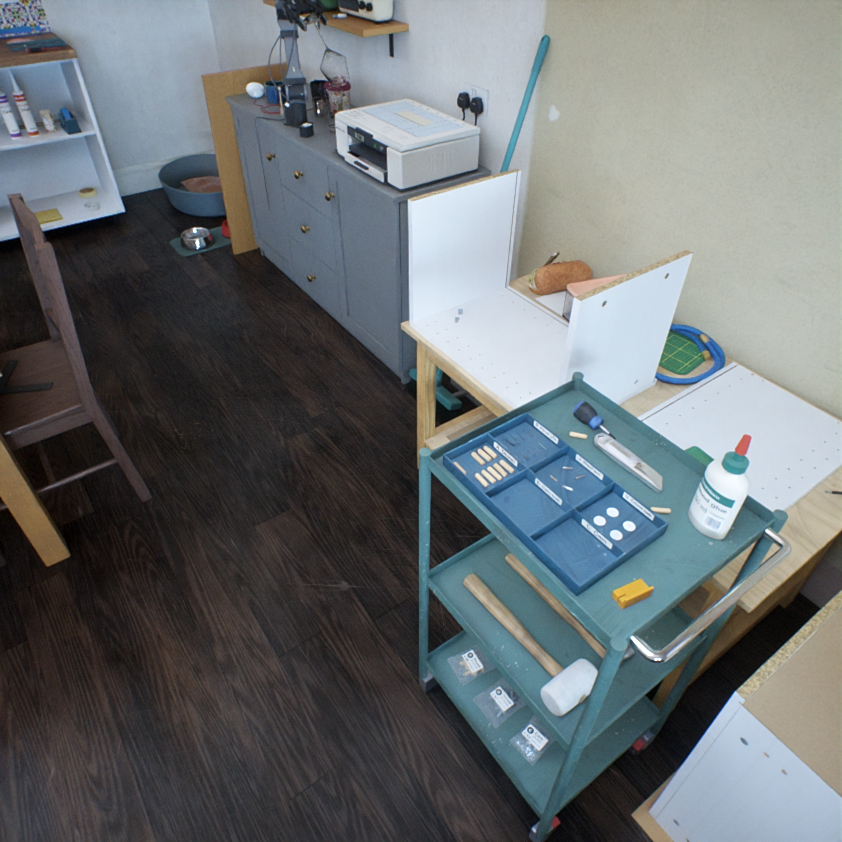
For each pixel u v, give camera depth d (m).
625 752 1.546
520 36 1.938
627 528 0.985
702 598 1.674
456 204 1.692
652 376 1.625
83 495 2.155
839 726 1.020
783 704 1.046
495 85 2.103
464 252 1.807
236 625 1.795
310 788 1.483
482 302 1.928
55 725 1.587
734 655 1.735
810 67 1.339
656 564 0.942
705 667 1.566
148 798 1.466
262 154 2.867
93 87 3.640
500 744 1.416
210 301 3.091
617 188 1.861
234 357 2.749
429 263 1.751
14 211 1.778
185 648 1.743
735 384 1.635
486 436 1.120
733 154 1.544
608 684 0.869
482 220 1.780
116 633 1.775
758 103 1.452
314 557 1.970
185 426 2.417
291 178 2.689
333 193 2.421
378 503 2.135
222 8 3.607
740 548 0.939
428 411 2.046
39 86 3.471
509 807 1.455
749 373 1.670
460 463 1.090
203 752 1.541
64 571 1.928
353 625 1.797
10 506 1.754
